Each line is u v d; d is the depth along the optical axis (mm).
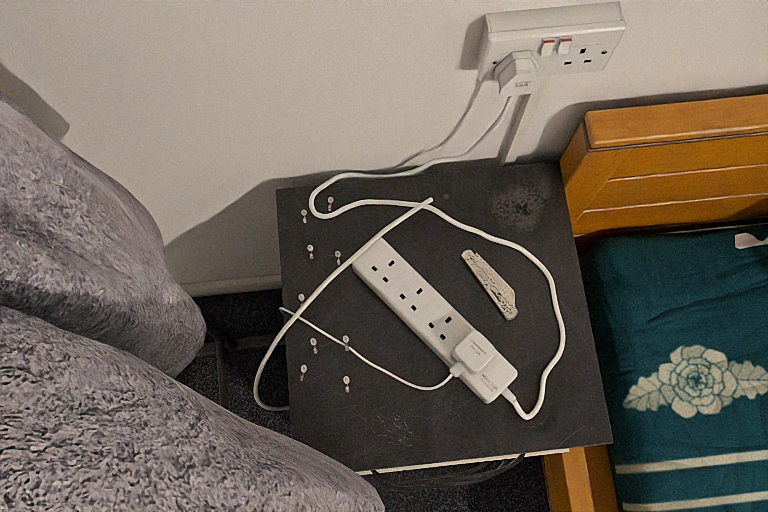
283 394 1606
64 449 289
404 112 950
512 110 977
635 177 1104
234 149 1000
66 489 277
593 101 977
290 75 834
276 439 488
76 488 281
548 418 985
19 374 297
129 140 943
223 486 344
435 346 979
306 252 1055
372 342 1016
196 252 1408
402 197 1080
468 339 946
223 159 1027
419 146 1055
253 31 747
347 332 1020
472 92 918
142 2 685
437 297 998
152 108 872
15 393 289
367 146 1036
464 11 752
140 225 624
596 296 1313
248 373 1620
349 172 1099
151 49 758
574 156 1022
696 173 1110
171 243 1343
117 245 506
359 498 475
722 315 1254
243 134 961
